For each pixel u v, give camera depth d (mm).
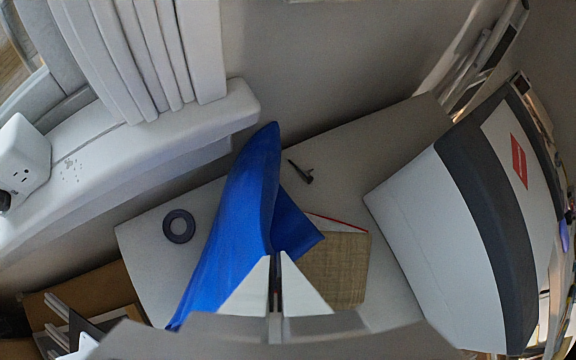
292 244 243
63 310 167
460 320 162
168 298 229
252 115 181
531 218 139
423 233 206
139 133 157
